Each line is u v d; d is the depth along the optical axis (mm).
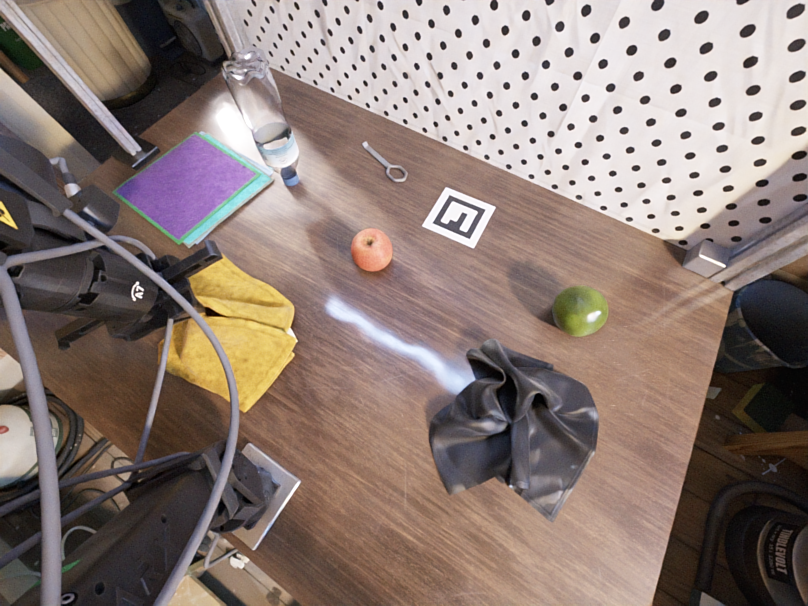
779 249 454
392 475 429
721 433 1119
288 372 481
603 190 557
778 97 363
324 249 562
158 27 1833
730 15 336
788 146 390
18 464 987
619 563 392
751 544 936
